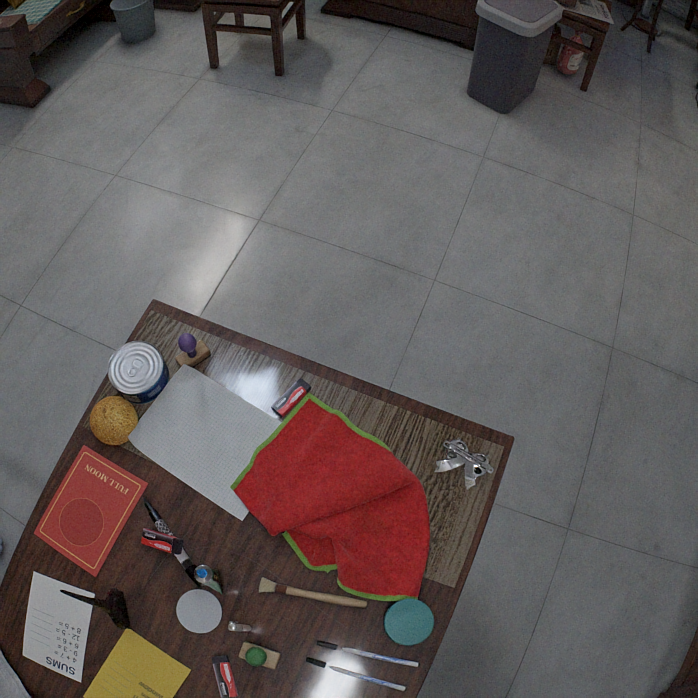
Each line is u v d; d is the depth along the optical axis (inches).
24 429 63.00
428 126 86.81
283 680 27.14
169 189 79.77
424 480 32.41
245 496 31.39
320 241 76.08
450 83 92.16
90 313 70.39
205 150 83.36
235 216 77.67
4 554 55.81
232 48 95.63
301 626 28.58
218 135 84.86
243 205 78.57
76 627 27.53
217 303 71.48
